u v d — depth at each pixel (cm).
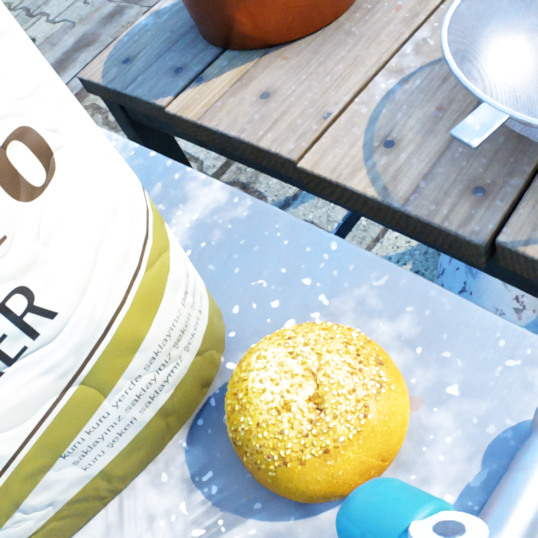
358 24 43.9
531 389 24.2
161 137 58.4
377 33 42.7
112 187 20.7
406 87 38.8
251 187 149.3
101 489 25.8
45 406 21.0
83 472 24.3
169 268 24.2
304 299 30.1
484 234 31.3
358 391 23.1
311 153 38.1
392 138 36.7
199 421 28.3
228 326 30.7
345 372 23.6
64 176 18.5
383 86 39.4
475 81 34.2
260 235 33.1
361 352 24.3
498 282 78.4
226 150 46.6
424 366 26.4
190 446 27.8
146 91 47.3
